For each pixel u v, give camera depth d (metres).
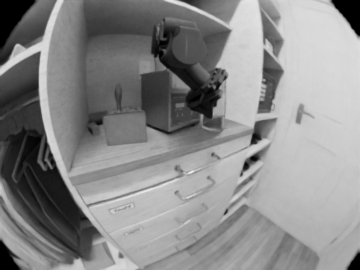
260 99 0.580
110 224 0.284
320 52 0.309
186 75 0.241
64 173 0.175
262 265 0.532
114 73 0.575
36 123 0.377
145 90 0.387
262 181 0.967
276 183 0.860
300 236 0.600
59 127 0.171
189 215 0.508
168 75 0.301
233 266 0.587
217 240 0.815
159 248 0.513
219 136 0.391
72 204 0.502
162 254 0.577
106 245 0.607
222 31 0.468
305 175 0.632
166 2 0.249
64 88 0.196
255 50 0.392
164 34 0.192
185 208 0.461
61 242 0.261
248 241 0.767
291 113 0.671
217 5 0.413
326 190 0.460
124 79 0.623
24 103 0.178
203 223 0.661
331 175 0.432
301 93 0.564
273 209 0.890
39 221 0.200
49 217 0.256
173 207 0.413
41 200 0.247
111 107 0.647
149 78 0.356
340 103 0.314
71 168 0.197
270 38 0.413
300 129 0.635
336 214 0.329
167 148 0.303
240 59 0.470
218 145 0.414
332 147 0.425
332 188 0.416
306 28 0.293
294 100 0.636
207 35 0.551
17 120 0.262
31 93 0.294
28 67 0.081
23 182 0.178
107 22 0.314
